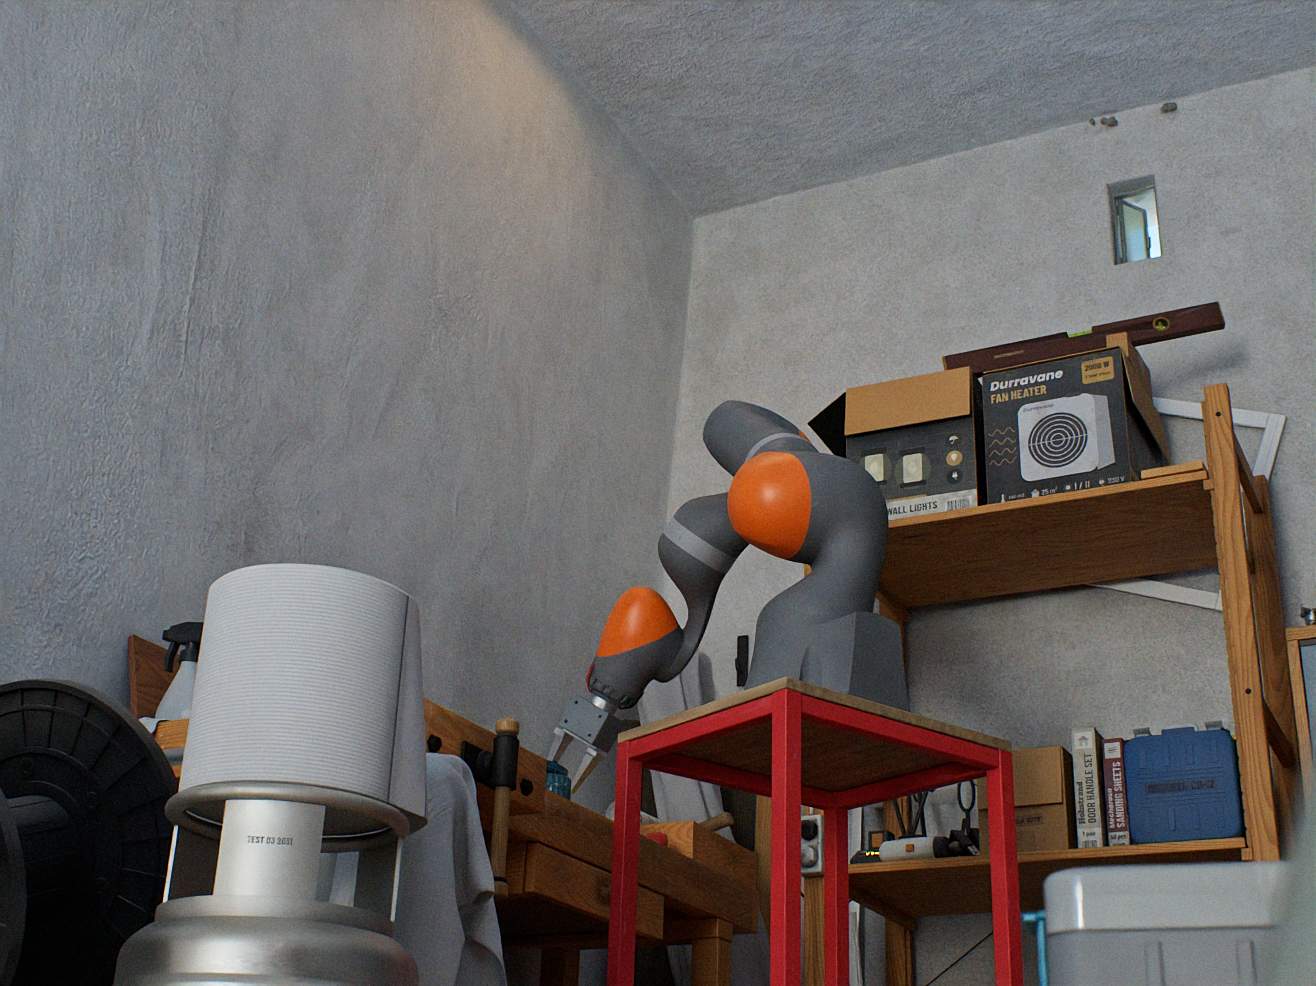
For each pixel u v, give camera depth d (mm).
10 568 2441
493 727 3539
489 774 2361
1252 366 3889
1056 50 4082
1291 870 221
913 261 4418
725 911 3234
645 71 4206
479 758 2360
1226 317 3966
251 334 3020
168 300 2832
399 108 3525
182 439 2813
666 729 2401
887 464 3700
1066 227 4251
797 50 4114
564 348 4063
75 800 1886
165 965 1602
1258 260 3988
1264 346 3895
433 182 3620
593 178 4249
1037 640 3875
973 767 2470
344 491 3193
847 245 4526
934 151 4479
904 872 3292
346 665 1759
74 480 2580
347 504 3196
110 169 2754
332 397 3206
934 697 3936
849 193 4590
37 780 1904
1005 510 3461
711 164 4557
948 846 3278
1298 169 4031
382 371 3370
